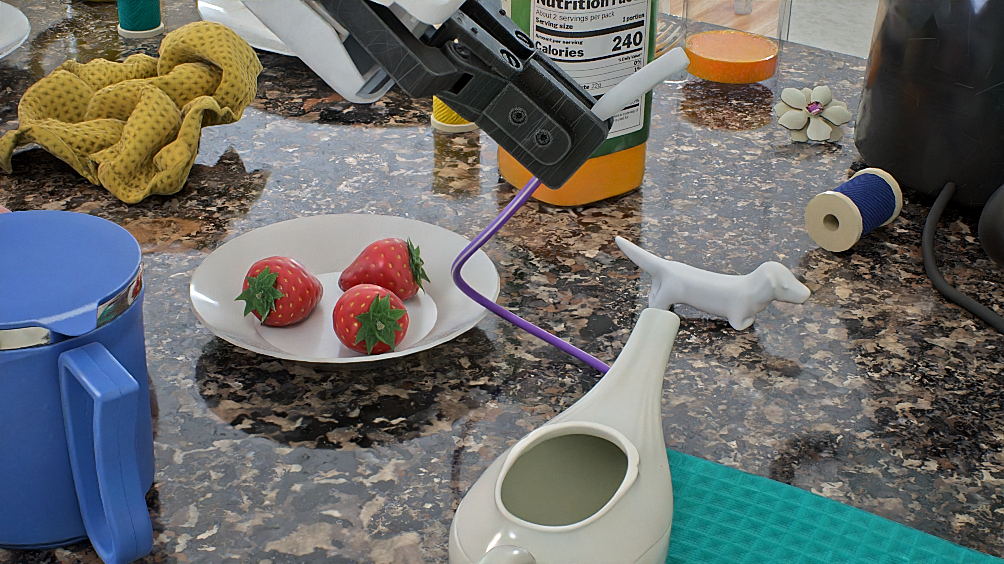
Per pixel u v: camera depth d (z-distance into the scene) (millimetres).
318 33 515
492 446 626
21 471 540
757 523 581
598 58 786
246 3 520
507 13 803
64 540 559
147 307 725
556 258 776
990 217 755
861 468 616
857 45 2155
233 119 878
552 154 552
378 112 948
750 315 712
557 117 551
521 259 774
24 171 861
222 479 603
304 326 701
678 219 818
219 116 851
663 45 1057
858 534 575
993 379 678
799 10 2188
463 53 528
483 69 535
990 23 774
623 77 801
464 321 682
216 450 620
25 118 869
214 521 579
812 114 917
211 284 708
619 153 823
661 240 796
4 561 556
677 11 4039
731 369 682
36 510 549
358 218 764
